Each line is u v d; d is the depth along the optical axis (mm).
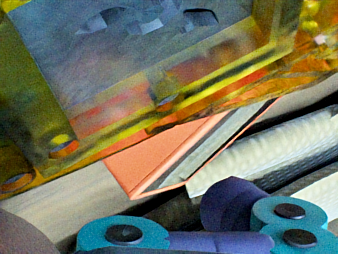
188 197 348
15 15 88
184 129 203
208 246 111
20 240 192
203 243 112
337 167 339
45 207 288
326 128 336
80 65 107
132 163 210
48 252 213
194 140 202
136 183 210
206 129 200
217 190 157
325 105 363
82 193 295
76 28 97
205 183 315
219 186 157
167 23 109
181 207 346
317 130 333
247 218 147
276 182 359
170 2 108
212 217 155
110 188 308
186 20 112
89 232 112
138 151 209
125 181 211
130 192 211
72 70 107
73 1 91
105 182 297
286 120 352
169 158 205
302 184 335
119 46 108
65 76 108
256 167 323
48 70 104
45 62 101
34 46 96
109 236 111
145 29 109
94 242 110
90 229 113
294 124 328
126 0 97
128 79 119
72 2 91
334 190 340
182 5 106
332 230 552
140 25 109
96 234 112
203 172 313
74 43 101
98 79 114
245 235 115
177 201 348
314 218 142
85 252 107
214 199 155
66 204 298
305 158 350
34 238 209
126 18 102
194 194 320
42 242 215
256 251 111
